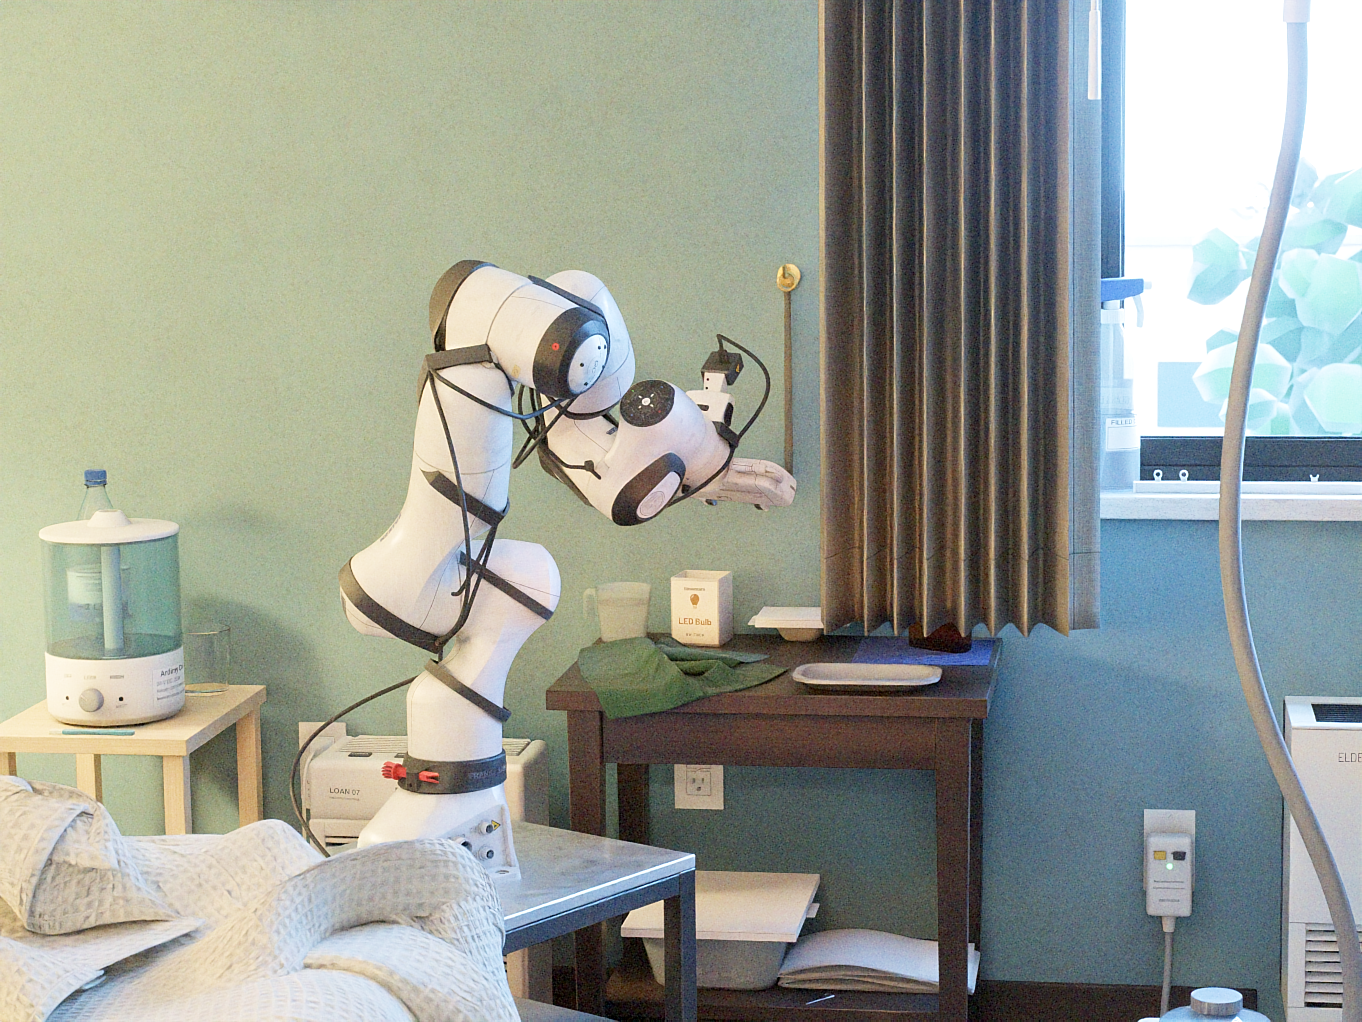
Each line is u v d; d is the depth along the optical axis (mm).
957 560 3795
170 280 4159
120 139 4142
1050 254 3745
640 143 4028
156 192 4145
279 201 4119
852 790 4107
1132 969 4080
